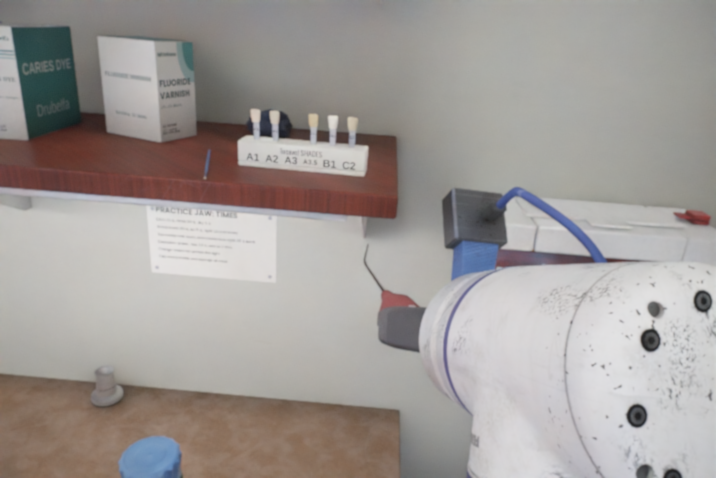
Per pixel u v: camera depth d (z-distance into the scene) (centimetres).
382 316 44.5
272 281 74.1
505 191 67.8
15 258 75.3
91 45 64.4
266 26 62.5
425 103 64.5
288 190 43.2
